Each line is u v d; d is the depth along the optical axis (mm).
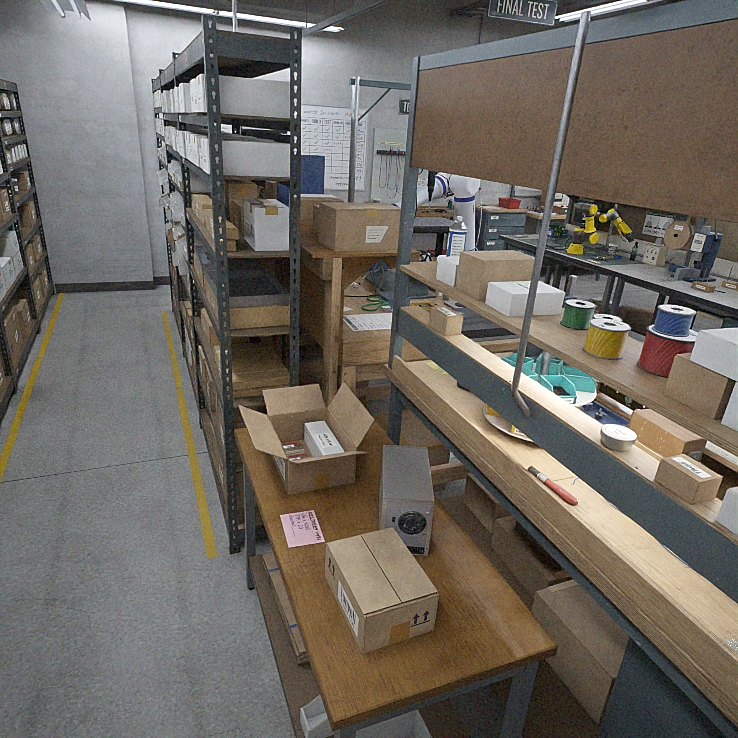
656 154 1029
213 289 2290
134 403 3748
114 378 4085
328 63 6170
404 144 6808
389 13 6202
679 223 4122
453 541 1550
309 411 1957
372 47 6272
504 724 1393
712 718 1072
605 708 1661
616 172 1115
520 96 1361
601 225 5328
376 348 2359
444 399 1852
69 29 5118
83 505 2750
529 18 4391
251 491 2119
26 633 2073
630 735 1491
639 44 1043
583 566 1295
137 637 2077
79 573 2348
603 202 5281
